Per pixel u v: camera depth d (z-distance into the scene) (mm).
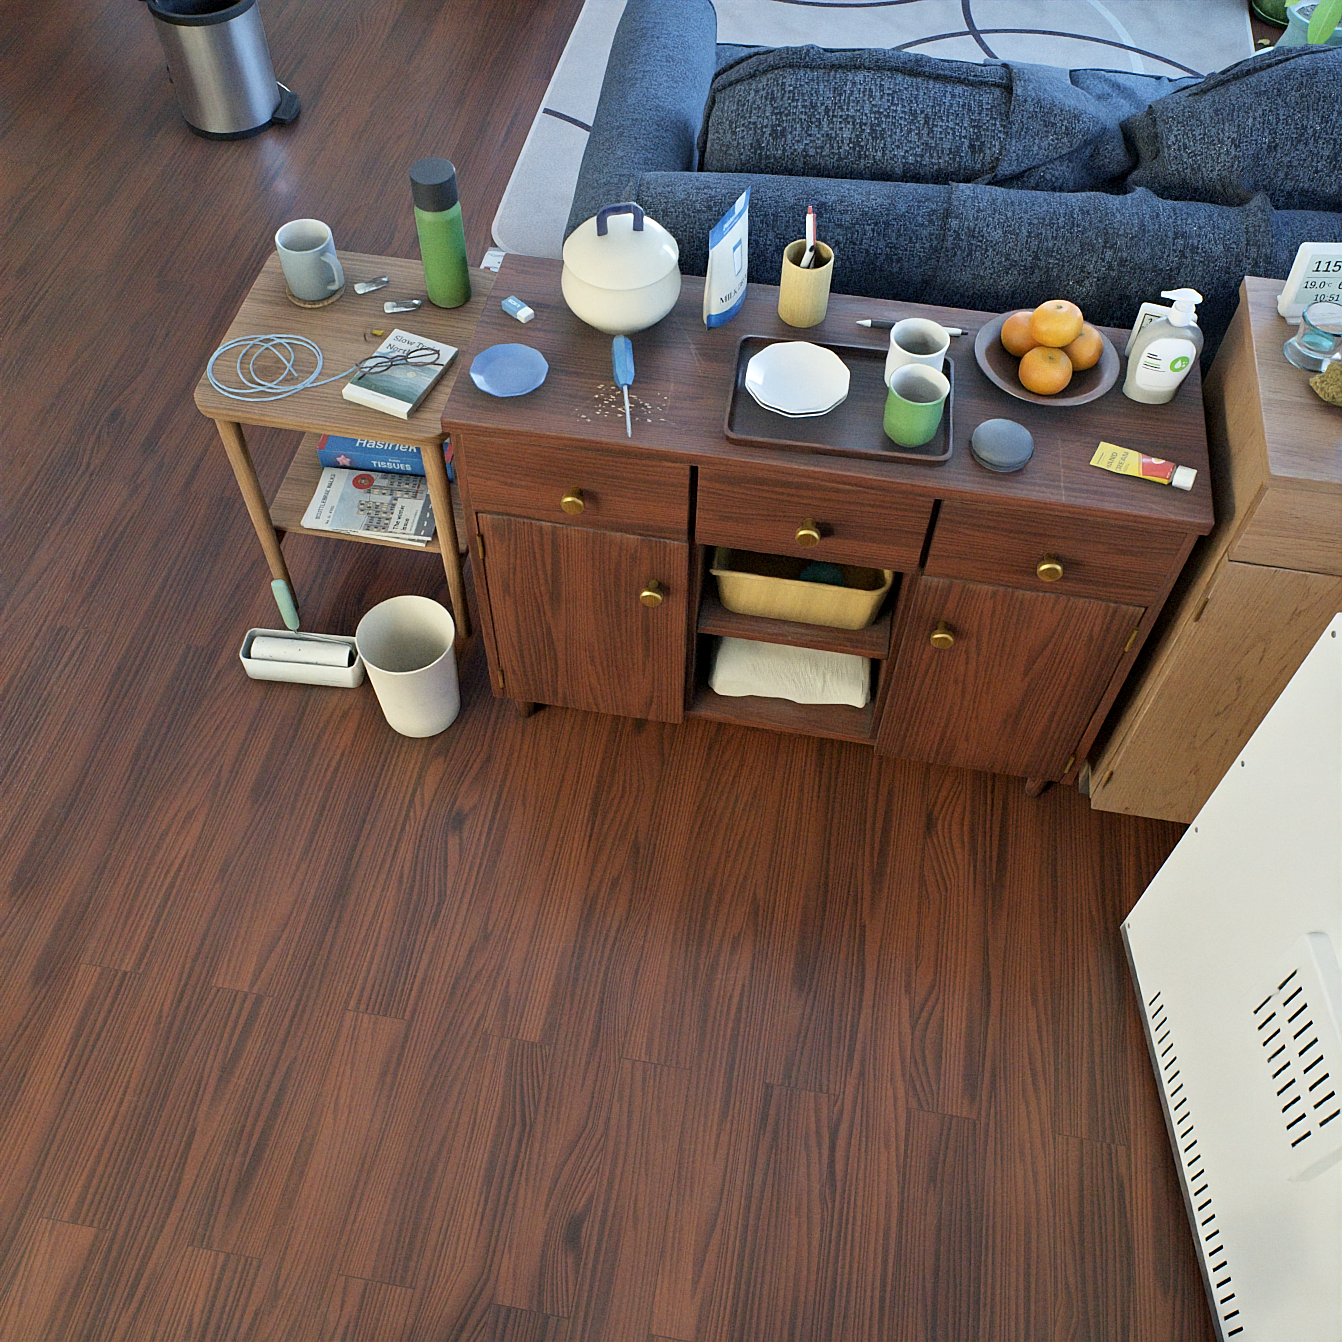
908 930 1965
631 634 1880
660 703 2009
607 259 1589
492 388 1607
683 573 1751
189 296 2779
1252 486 1495
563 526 1717
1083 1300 1673
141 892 1979
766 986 1910
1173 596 1744
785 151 1888
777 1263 1692
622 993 1900
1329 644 1351
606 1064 1839
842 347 1648
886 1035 1871
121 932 1941
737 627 1888
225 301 2772
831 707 2055
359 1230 1707
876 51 1899
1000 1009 1896
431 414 1875
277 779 2097
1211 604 1611
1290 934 1436
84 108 3176
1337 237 1753
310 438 2273
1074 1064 1851
